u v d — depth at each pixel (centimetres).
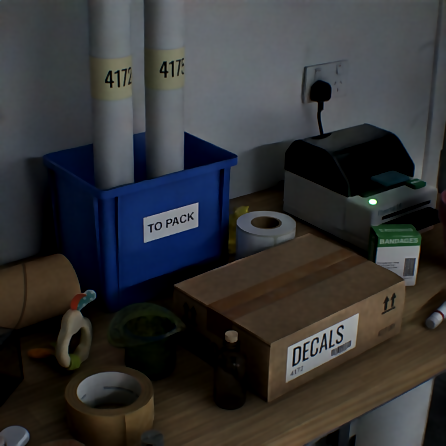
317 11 160.5
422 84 187.7
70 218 126.4
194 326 113.3
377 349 116.8
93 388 103.0
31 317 115.9
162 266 127.3
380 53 175.6
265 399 105.6
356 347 114.3
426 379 122.9
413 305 127.9
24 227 138.4
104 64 115.8
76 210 124.0
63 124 136.0
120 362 113.2
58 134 136.1
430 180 200.0
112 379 103.4
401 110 186.4
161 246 125.8
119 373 102.9
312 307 109.7
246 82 156.2
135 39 138.4
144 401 97.6
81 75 134.7
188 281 115.6
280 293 112.5
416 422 165.9
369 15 169.6
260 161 165.6
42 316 117.3
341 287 114.5
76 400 97.5
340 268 119.2
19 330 117.8
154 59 121.2
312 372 109.5
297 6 157.0
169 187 122.7
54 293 116.9
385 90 180.7
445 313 123.1
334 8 163.0
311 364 108.7
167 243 126.3
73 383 100.5
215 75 151.2
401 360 114.3
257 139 163.0
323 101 165.5
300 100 166.3
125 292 124.7
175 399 106.0
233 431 100.4
